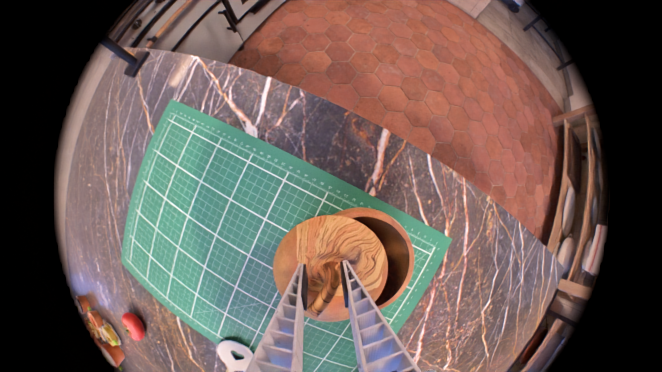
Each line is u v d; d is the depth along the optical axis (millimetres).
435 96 1106
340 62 1096
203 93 246
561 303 773
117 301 238
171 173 242
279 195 245
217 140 244
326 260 163
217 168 243
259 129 247
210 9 583
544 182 1123
